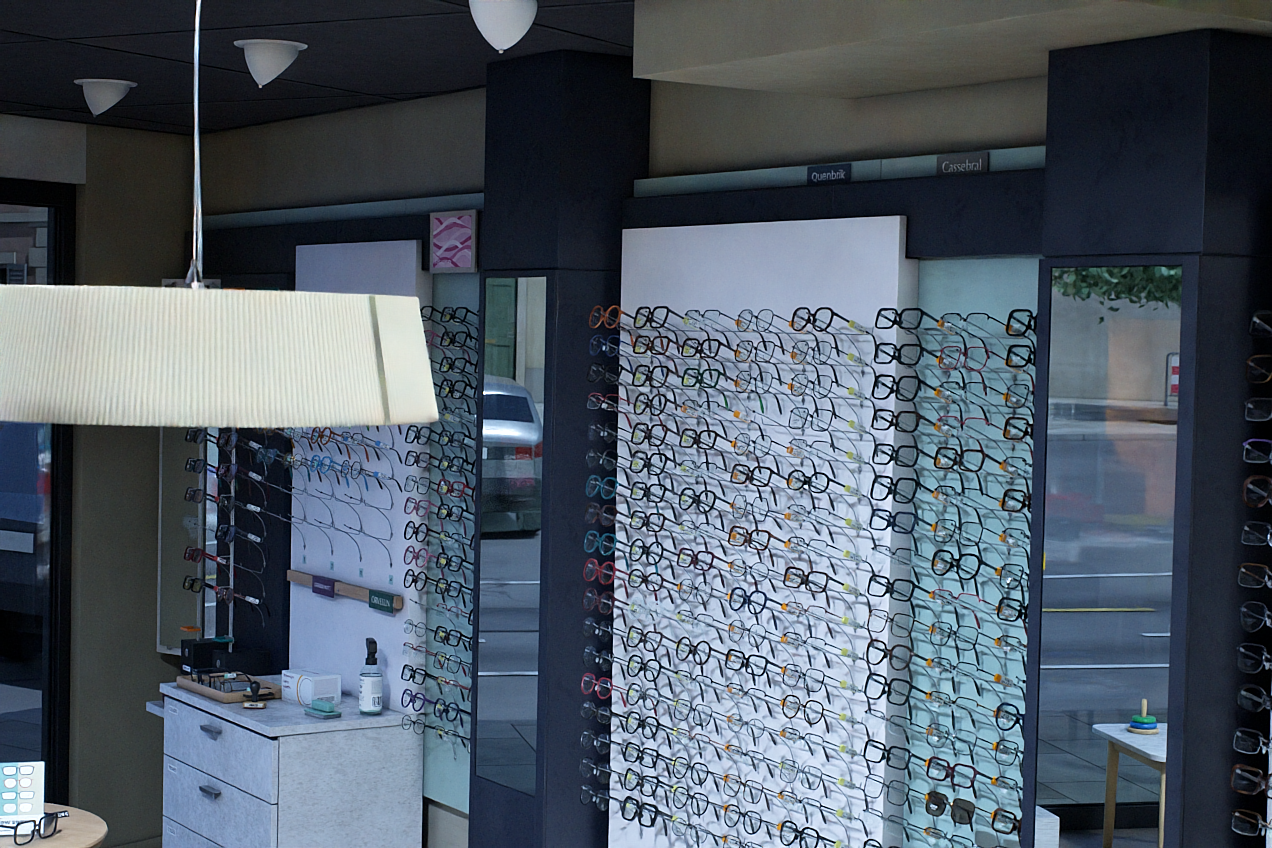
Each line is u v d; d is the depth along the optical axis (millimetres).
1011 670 4032
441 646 5893
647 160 5112
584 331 5037
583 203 5019
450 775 5853
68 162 7049
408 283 5929
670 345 4870
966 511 4133
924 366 4135
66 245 7113
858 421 4302
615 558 5063
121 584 7309
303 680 6049
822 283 4411
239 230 6959
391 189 6230
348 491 6245
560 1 4257
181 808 6263
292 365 2392
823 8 3695
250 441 6615
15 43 5083
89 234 7133
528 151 5096
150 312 2352
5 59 5420
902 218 4215
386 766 5917
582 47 4938
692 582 4575
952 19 3423
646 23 4149
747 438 4384
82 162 7096
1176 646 3415
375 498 6101
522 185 5120
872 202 4317
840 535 4365
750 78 4161
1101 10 3212
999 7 3333
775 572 4355
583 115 5007
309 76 5637
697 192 4875
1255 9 3273
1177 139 3420
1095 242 3569
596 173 5034
